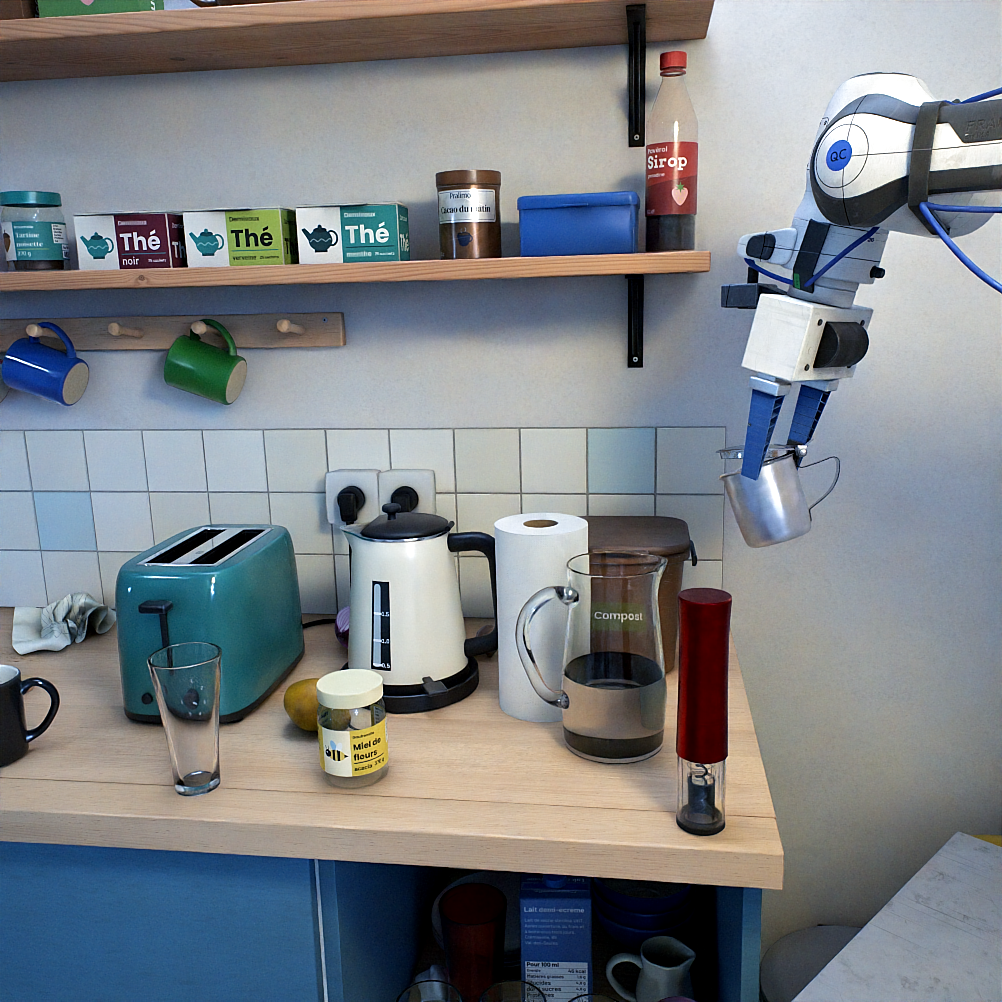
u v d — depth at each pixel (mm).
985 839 1421
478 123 1369
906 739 1474
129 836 988
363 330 1459
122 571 1162
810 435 1030
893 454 1384
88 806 1002
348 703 995
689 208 1217
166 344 1491
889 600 1431
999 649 1423
